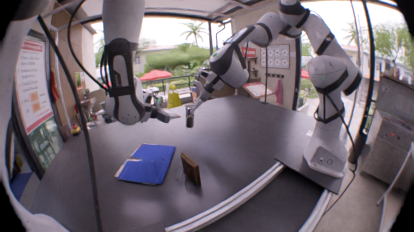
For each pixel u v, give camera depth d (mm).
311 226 164
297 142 507
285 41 2122
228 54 411
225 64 415
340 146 284
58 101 1293
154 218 271
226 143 634
